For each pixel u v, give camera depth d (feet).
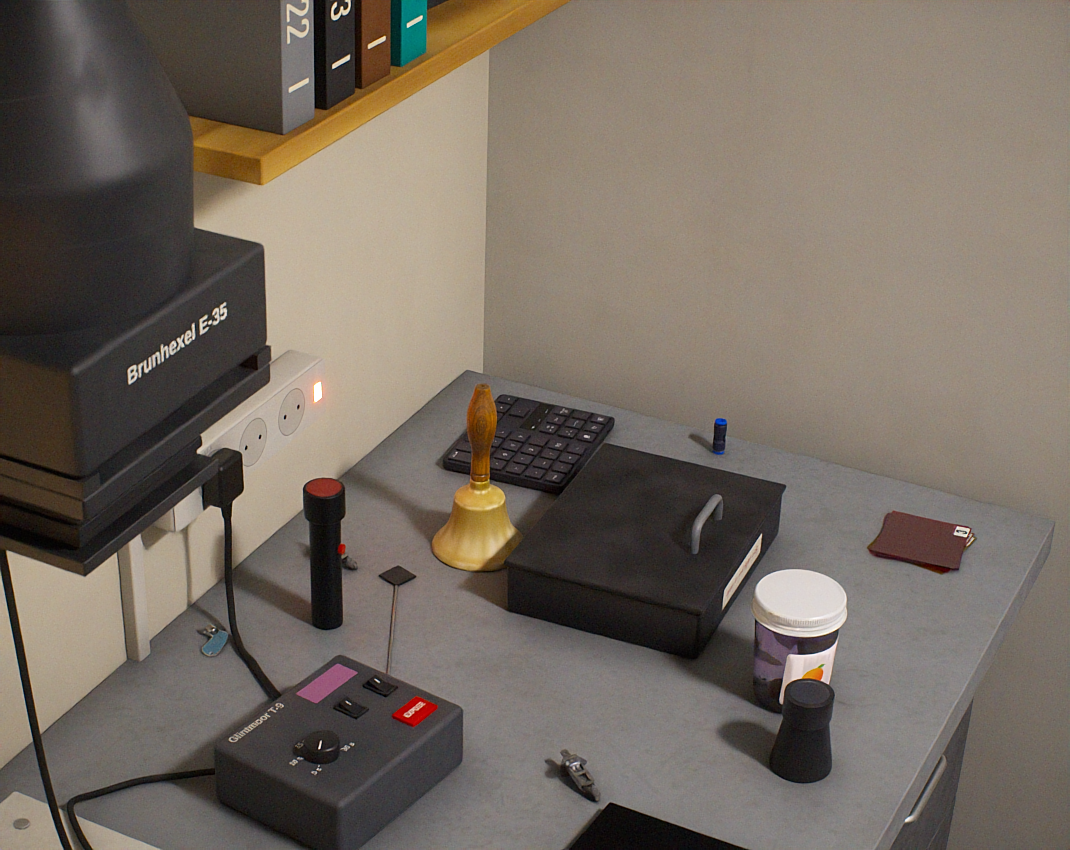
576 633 5.788
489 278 7.091
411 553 6.120
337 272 6.173
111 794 5.118
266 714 5.129
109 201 2.906
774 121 6.365
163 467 3.298
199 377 3.174
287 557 6.082
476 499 6.028
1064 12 5.798
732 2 6.254
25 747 5.283
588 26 6.508
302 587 5.949
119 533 3.205
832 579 5.456
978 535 6.279
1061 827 7.003
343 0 4.573
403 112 6.293
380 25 4.748
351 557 6.092
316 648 5.692
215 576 5.960
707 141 6.499
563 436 6.668
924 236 6.305
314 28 4.548
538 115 6.730
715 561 5.811
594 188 6.755
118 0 2.948
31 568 5.128
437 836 5.025
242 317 3.244
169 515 5.456
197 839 4.983
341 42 4.612
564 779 5.229
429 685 5.560
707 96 6.430
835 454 6.780
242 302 3.233
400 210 6.433
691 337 6.835
